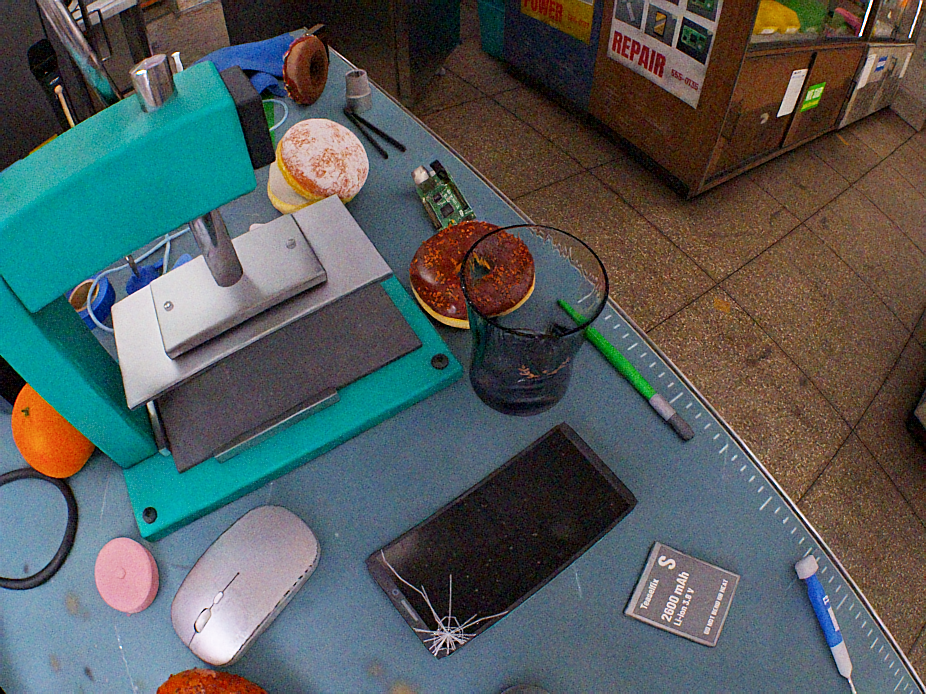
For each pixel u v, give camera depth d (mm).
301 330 351
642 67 1483
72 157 158
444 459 318
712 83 1286
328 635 251
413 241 427
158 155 170
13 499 272
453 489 307
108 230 176
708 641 243
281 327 267
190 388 321
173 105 174
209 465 294
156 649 231
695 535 287
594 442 326
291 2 1412
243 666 234
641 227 1555
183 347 247
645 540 287
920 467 1052
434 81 2082
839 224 1644
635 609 258
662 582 267
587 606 264
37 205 145
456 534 281
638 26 1397
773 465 1094
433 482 309
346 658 244
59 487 278
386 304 365
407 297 374
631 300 1382
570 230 1534
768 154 1720
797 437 1135
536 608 265
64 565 251
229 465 295
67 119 541
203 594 237
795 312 1374
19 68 536
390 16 1403
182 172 182
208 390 321
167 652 231
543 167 1715
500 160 1732
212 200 201
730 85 1235
